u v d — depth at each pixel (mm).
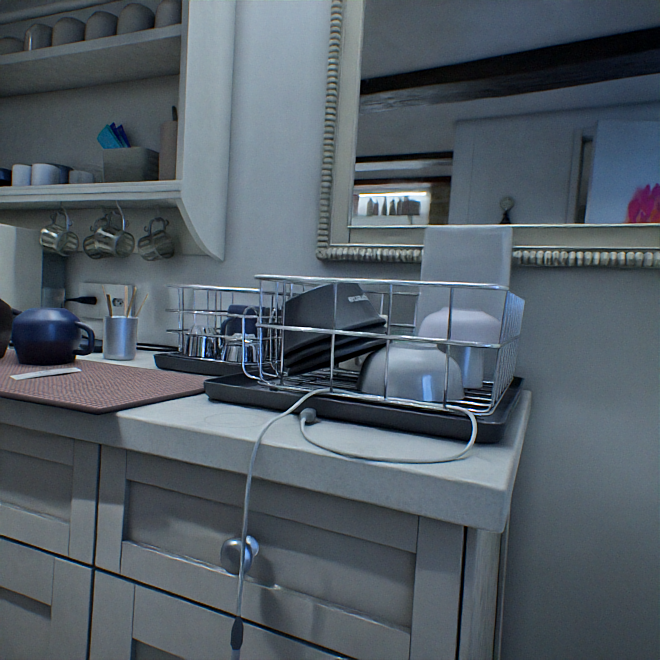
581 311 869
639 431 840
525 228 885
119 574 582
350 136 1009
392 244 979
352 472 438
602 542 864
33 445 625
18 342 807
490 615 763
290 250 1088
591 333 864
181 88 1006
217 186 1113
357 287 678
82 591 596
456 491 403
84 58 1144
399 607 453
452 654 427
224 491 516
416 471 417
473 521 399
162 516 558
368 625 457
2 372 734
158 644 553
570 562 884
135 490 573
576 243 854
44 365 819
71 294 1348
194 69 1020
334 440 490
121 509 571
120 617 573
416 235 961
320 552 483
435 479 410
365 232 1001
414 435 529
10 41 1234
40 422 590
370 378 620
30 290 1232
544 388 894
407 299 988
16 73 1255
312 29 1057
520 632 919
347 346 626
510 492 446
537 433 900
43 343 806
